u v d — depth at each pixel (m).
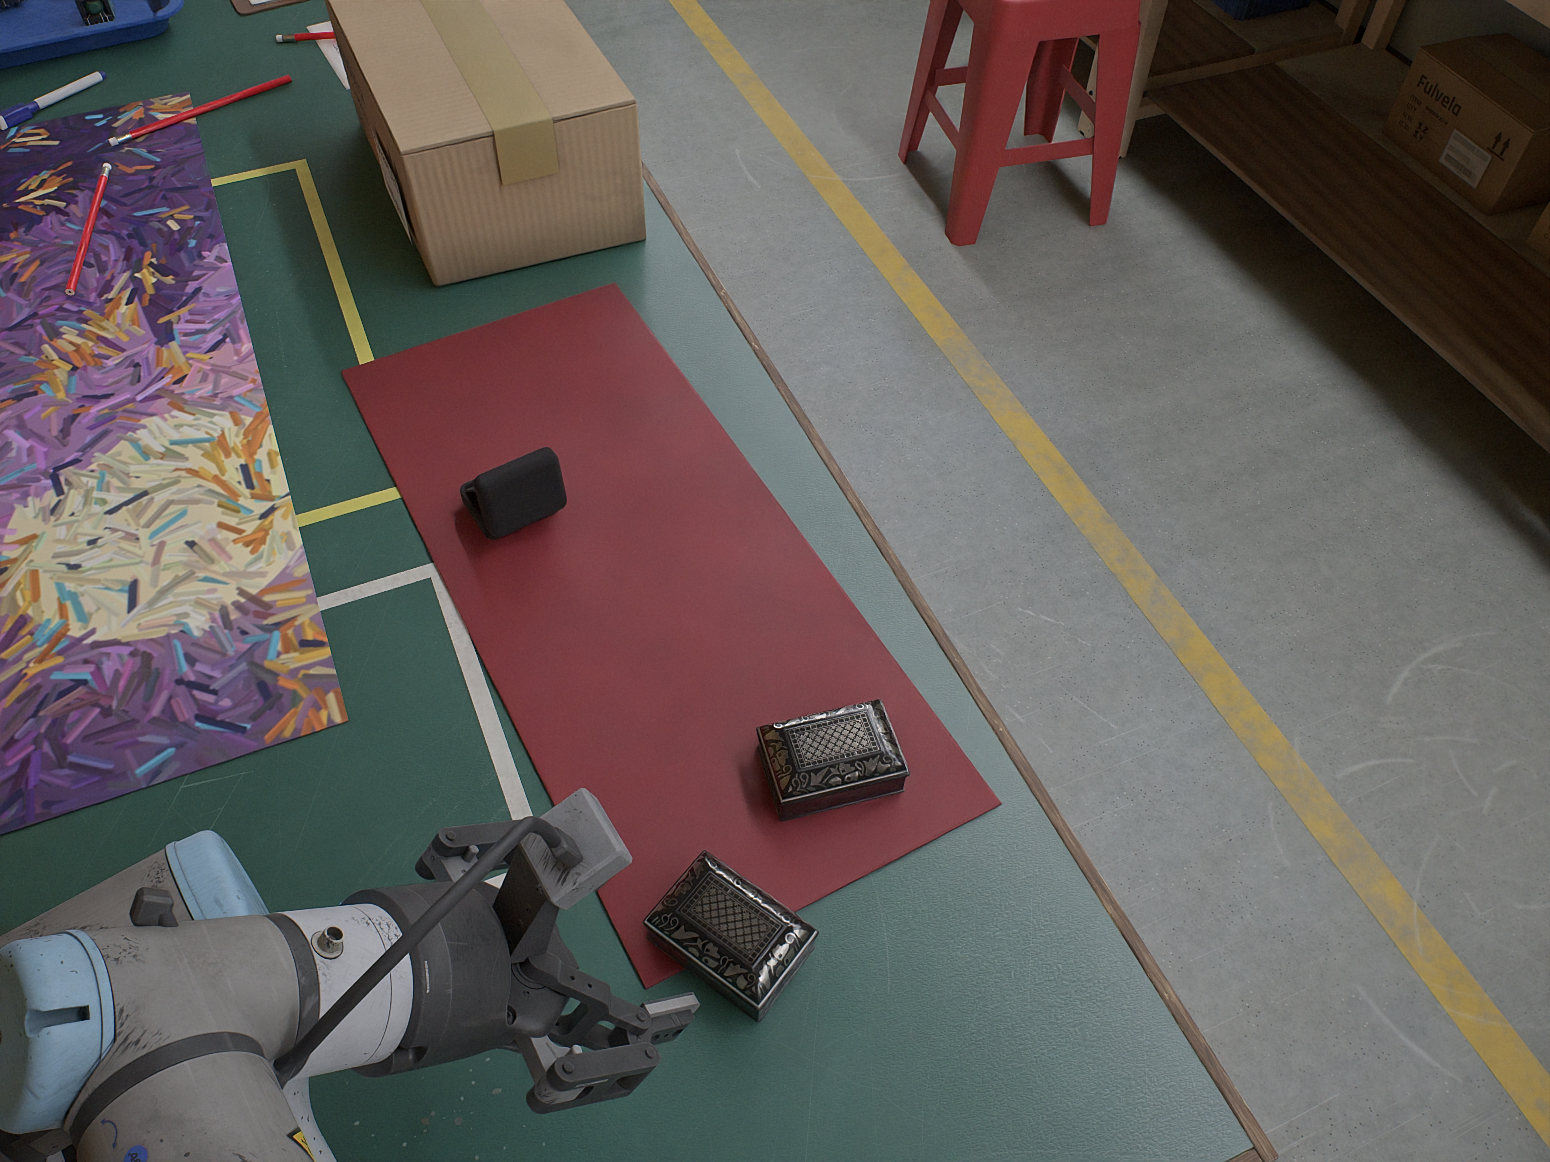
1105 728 1.671
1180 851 1.559
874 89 2.674
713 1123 0.638
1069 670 1.730
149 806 0.743
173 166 1.158
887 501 1.921
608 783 0.758
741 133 2.555
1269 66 2.535
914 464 1.972
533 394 0.971
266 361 0.993
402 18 1.065
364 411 0.956
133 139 1.186
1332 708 1.698
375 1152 0.625
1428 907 1.517
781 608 0.845
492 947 0.506
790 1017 0.673
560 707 0.791
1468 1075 1.389
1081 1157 0.630
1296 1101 1.369
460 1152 0.626
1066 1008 0.679
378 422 0.948
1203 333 2.189
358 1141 0.628
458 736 0.779
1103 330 2.187
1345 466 1.990
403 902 0.495
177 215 1.110
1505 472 1.990
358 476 0.916
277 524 0.883
